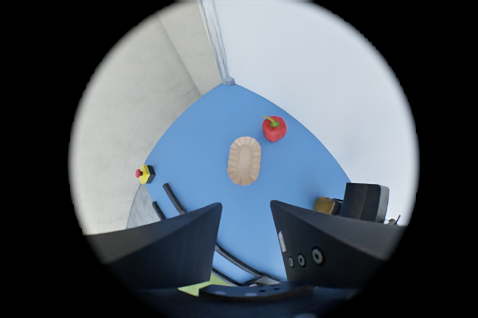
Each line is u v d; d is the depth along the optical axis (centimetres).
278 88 23.9
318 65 9.3
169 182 28.3
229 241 23.4
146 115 66.5
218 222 7.0
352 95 8.3
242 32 10.1
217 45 15.8
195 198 26.7
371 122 7.5
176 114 105.2
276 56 13.8
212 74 54.6
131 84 28.3
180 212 24.2
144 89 44.2
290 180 26.0
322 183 24.8
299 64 12.3
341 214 7.1
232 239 23.5
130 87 29.4
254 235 23.4
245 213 25.0
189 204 26.4
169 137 32.1
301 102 22.1
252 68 22.3
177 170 28.9
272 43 10.6
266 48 12.8
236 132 30.0
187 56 41.8
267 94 29.8
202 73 59.5
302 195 24.8
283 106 29.4
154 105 67.7
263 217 24.4
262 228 23.7
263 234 23.3
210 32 10.1
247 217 24.8
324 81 11.5
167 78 56.6
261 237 23.1
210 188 27.0
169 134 32.4
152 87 50.4
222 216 25.2
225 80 32.8
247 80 29.3
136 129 64.0
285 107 29.1
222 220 24.9
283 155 27.5
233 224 24.5
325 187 24.4
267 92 28.8
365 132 10.3
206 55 35.7
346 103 10.9
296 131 28.8
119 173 61.3
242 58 20.0
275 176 26.5
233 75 30.8
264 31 8.0
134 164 83.6
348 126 14.2
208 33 10.6
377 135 7.2
